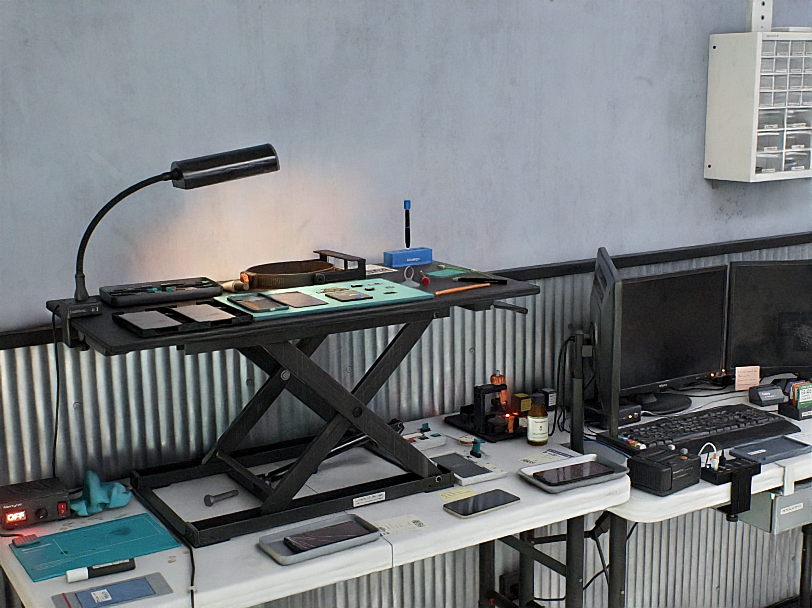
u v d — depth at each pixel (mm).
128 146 2245
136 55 2222
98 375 2276
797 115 3095
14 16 2091
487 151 2707
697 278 2918
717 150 3046
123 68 2213
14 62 2104
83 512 2089
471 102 2658
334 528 2001
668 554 3265
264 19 2350
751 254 3234
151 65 2242
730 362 3021
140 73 2233
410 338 2151
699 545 3332
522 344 2838
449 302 2113
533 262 2839
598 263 2605
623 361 2830
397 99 2551
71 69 2161
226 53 2319
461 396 2763
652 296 2844
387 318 2087
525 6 2693
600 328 2355
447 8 2580
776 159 3033
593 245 2935
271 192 2426
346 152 2506
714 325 2983
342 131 2491
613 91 2882
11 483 2221
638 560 3204
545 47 2745
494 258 2773
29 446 2222
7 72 2101
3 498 2048
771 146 3042
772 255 3283
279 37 2375
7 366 2172
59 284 2220
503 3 2658
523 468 2277
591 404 2824
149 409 2343
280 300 2063
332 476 2299
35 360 2202
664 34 2940
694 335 2949
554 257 2873
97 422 2290
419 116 2590
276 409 2498
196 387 2390
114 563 1855
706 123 3069
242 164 2092
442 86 2608
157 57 2245
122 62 2210
